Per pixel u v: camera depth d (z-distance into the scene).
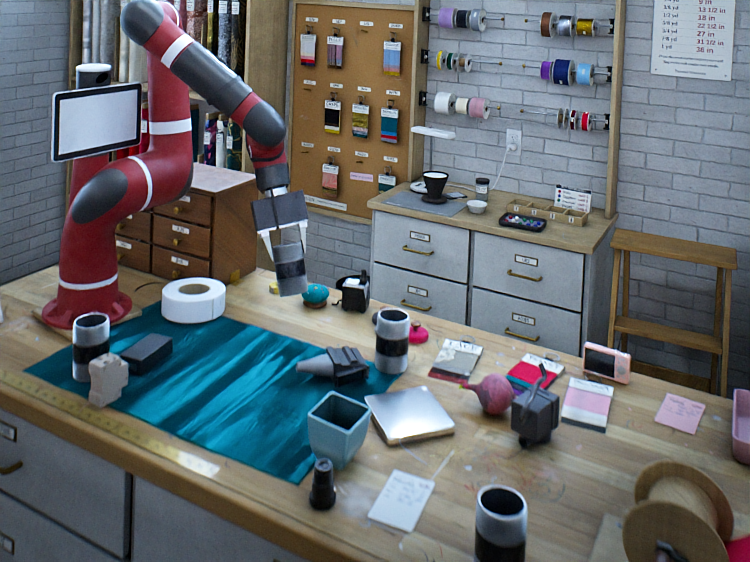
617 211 3.196
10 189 4.168
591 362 1.668
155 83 1.929
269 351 1.714
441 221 3.038
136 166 1.810
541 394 1.435
